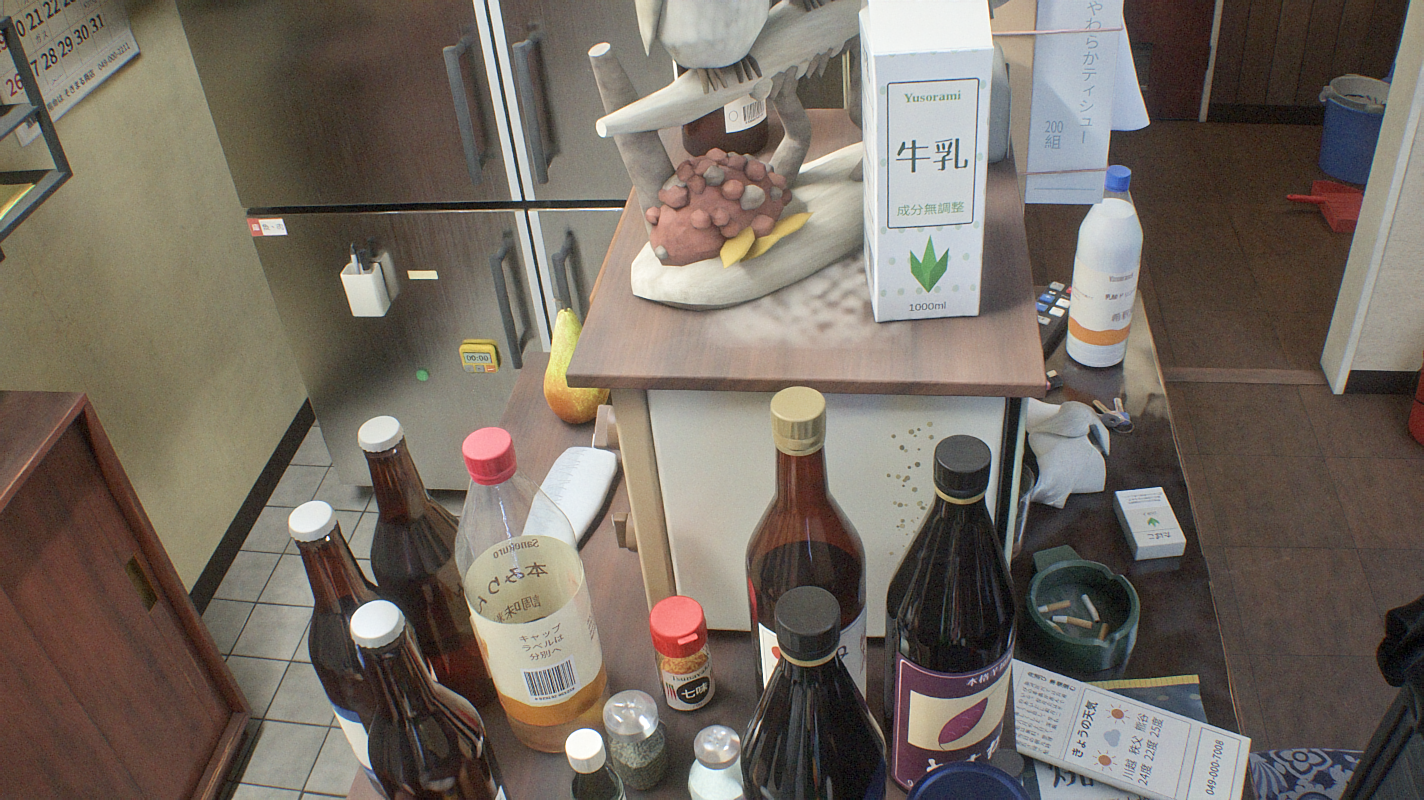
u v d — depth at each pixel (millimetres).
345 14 1979
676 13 684
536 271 2274
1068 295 1603
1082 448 1313
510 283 2295
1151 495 1287
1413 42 2330
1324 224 3469
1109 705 1075
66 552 1748
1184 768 1018
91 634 1807
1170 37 3880
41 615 1687
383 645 615
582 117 2048
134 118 2294
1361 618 2292
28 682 1626
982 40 647
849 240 820
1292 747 2077
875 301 754
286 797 2188
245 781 2222
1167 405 1438
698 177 764
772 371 735
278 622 2553
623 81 722
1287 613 2325
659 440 791
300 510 695
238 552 2741
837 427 762
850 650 758
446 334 2398
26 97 1965
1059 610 1191
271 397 2892
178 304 2482
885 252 730
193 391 2548
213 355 2626
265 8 1989
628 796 814
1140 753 1032
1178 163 3827
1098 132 1014
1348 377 2814
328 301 2387
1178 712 1078
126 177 2279
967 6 649
